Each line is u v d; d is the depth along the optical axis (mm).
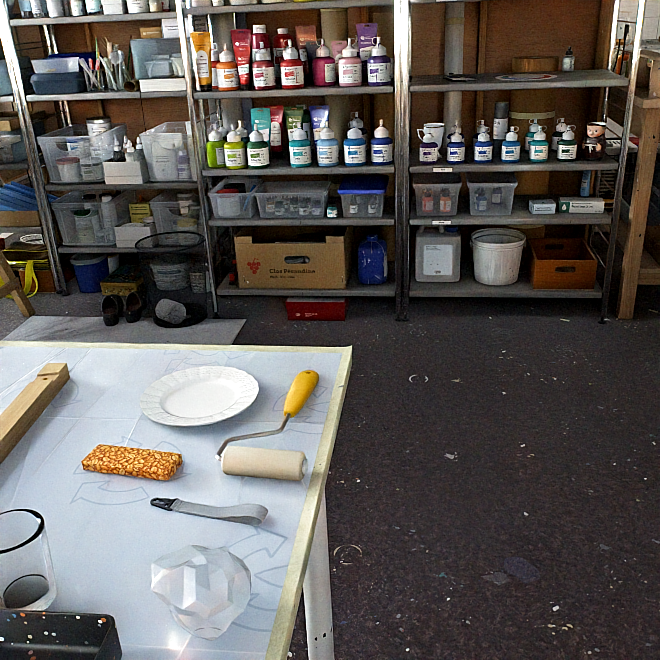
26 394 1015
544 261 2863
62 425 988
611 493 1928
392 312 3116
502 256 2916
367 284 3065
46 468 895
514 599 1604
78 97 3065
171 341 2939
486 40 3166
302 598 1635
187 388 1057
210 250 3014
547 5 3076
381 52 2630
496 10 3111
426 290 2971
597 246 3803
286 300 3064
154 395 1028
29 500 837
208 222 2960
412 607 1597
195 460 897
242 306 3257
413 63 3247
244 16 3202
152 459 877
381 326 2987
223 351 1179
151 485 853
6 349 1224
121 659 625
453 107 3155
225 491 836
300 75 2703
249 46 2788
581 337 2807
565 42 3127
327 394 1033
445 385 2507
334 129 3240
